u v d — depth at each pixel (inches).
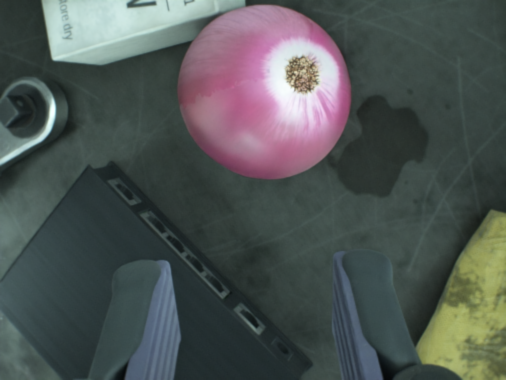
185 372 13.21
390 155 12.75
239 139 10.75
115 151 14.27
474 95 12.23
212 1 11.33
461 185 12.48
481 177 12.37
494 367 12.55
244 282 13.85
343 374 5.98
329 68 10.86
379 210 12.95
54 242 13.66
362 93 12.78
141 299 5.83
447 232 12.65
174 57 13.68
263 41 10.53
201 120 10.91
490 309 12.28
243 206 13.66
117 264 13.32
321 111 10.79
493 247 11.99
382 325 5.36
